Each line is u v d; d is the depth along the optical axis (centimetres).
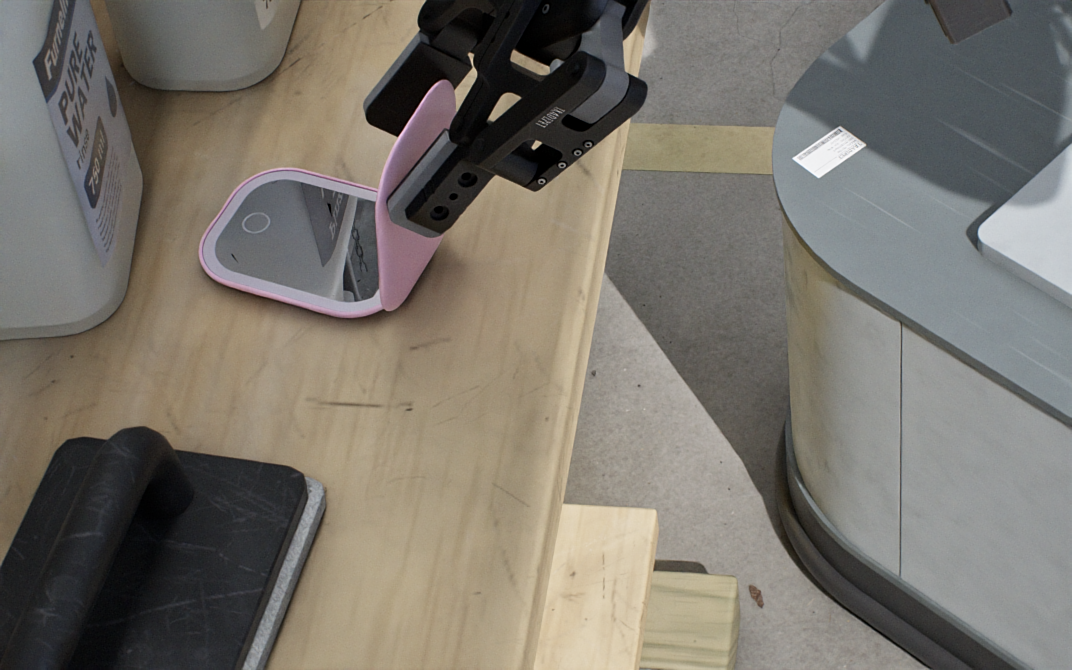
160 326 91.5
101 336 91.5
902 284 132.0
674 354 169.9
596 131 79.1
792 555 158.0
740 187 179.5
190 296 92.4
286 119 98.1
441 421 87.2
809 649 153.3
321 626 82.1
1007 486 133.8
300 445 87.2
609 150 95.2
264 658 80.8
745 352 169.3
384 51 100.1
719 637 149.1
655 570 158.3
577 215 93.1
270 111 98.5
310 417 88.0
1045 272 130.2
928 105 140.5
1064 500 130.5
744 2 192.3
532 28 80.7
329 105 98.4
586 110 78.2
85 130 87.8
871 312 133.3
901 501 143.0
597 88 77.4
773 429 164.8
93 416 89.0
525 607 81.8
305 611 82.5
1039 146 137.6
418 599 82.4
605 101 77.9
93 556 77.0
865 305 133.3
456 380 88.4
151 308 92.2
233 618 80.3
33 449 88.3
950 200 135.6
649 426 166.0
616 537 135.4
